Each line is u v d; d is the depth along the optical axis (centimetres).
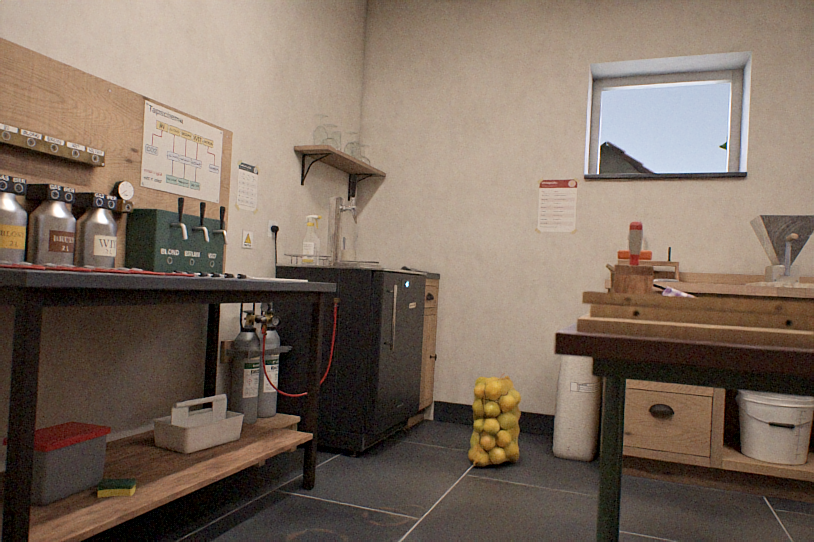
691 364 71.7
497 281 350.6
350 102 369.9
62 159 179.3
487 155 355.0
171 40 228.4
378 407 273.9
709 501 241.5
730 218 308.7
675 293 147.4
